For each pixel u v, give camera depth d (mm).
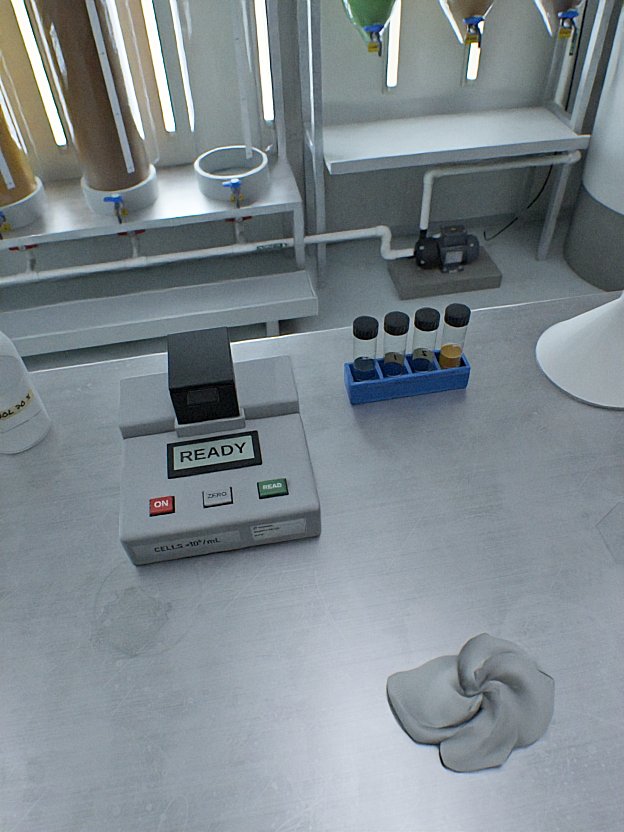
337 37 1948
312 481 568
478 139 1980
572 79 2160
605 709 470
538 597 535
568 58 2014
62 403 717
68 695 492
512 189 2474
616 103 1889
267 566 566
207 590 551
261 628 526
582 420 670
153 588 554
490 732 442
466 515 594
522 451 644
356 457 647
